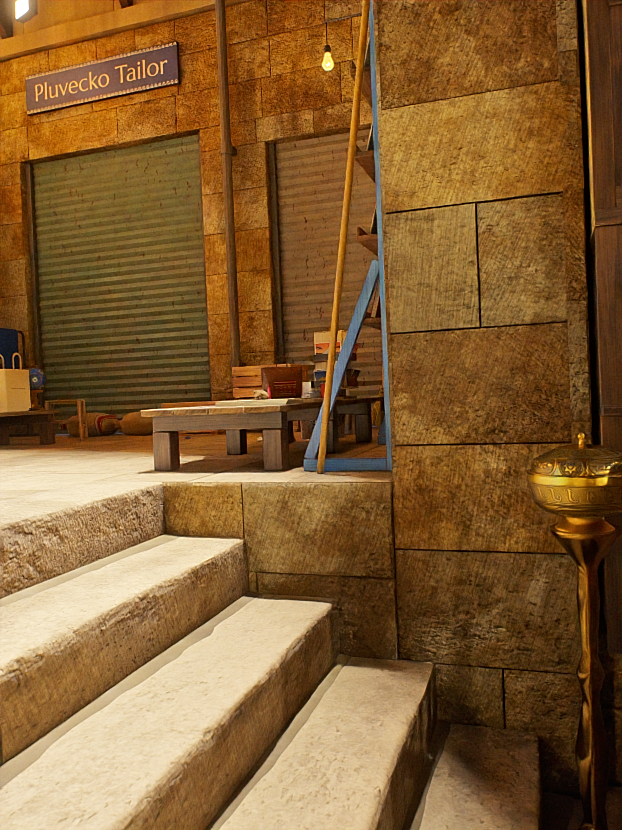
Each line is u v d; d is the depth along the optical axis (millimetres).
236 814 1434
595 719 1606
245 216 5897
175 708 1513
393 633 2226
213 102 5949
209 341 6054
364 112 5537
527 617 2103
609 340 1907
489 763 1939
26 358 6677
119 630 1660
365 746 1691
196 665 1753
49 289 6712
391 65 2174
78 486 2434
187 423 2791
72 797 1183
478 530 2141
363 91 2673
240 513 2381
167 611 1868
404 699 1941
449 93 2120
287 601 2266
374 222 2562
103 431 5940
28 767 1287
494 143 2079
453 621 2176
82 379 6634
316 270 5841
